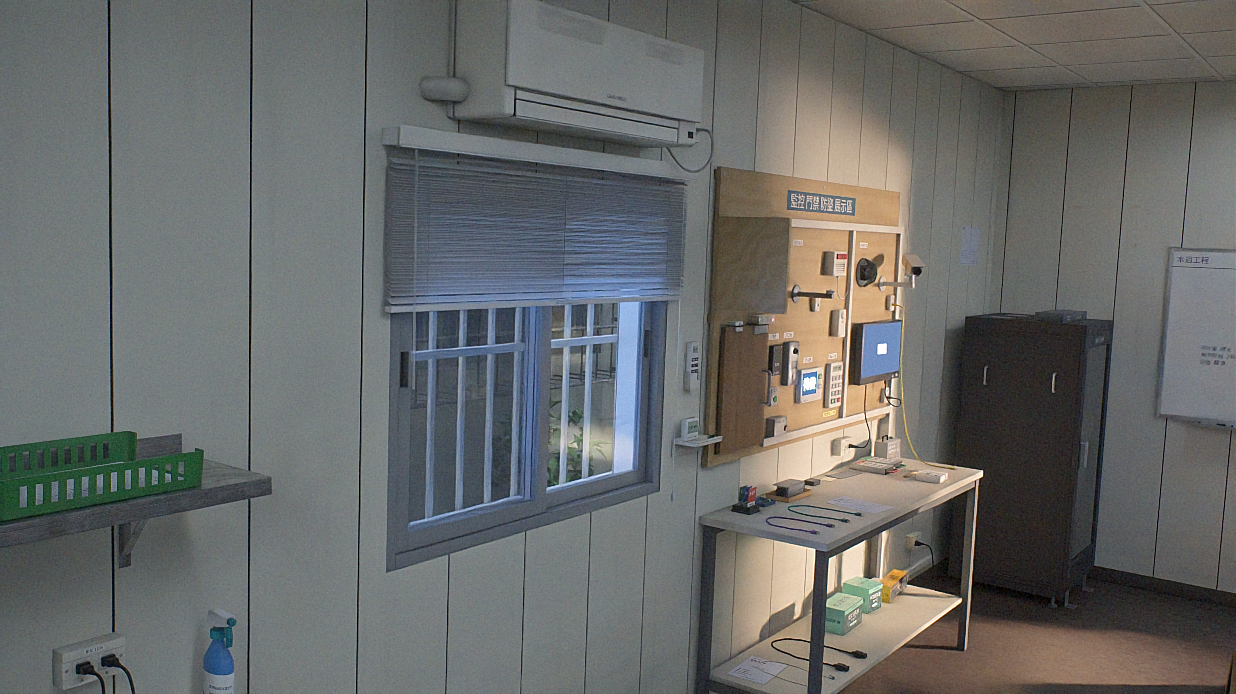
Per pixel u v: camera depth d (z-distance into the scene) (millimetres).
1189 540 5695
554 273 3026
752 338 3931
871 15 4243
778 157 4078
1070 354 5343
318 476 2465
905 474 4615
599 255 3188
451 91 2598
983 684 4485
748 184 3855
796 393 4292
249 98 2237
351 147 2459
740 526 3730
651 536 3600
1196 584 5687
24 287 1908
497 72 2576
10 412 1907
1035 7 3998
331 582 2522
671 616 3746
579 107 2800
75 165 1961
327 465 2483
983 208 6028
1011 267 6166
